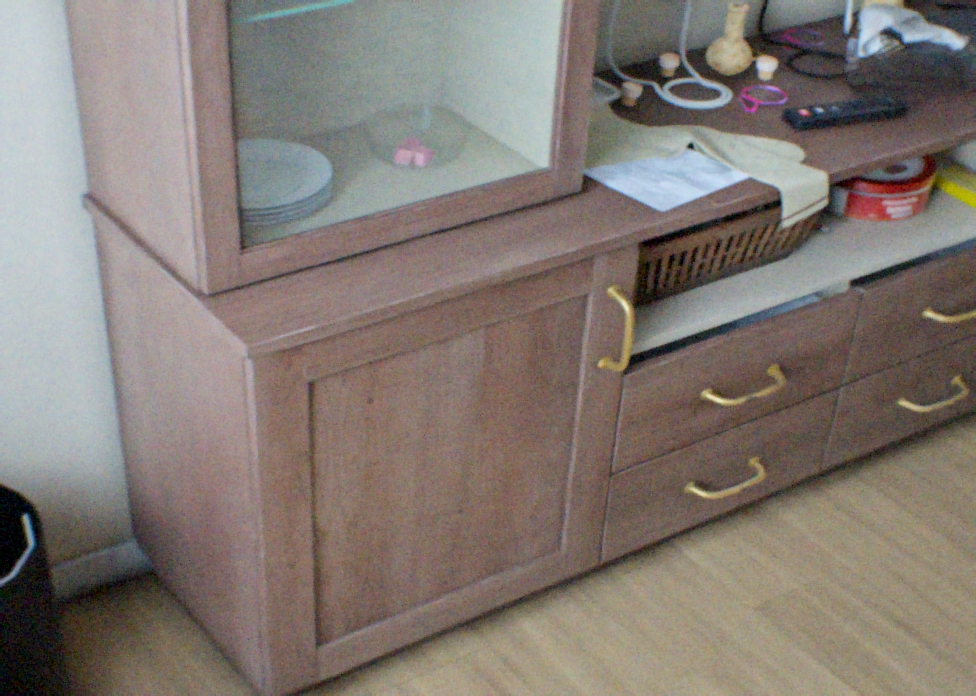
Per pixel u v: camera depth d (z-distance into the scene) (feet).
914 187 8.324
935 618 8.154
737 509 8.802
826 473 9.124
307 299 6.114
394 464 6.770
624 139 7.355
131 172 6.253
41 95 6.383
